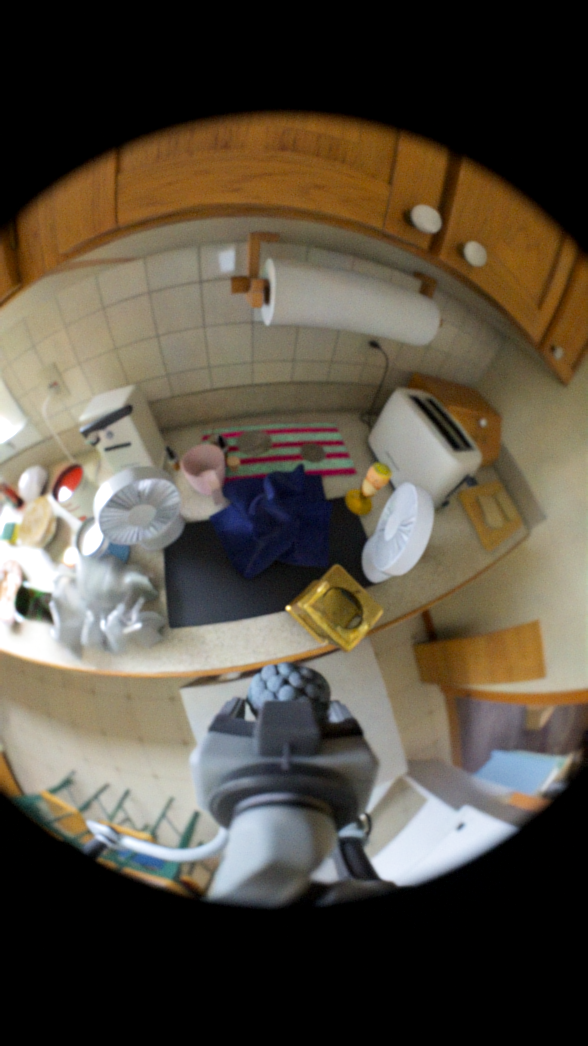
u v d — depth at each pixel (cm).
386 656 107.7
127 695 81.7
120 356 35.0
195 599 36.5
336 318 22.9
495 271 7.3
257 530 38.9
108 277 18.2
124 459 41.1
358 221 7.2
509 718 64.4
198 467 47.4
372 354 50.2
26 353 19.7
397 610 37.9
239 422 59.8
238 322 37.9
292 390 56.7
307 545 42.4
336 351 49.0
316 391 58.4
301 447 55.6
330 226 9.2
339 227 9.0
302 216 7.6
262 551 36.8
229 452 53.4
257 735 7.0
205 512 45.4
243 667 31.6
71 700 66.9
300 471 46.7
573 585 28.3
